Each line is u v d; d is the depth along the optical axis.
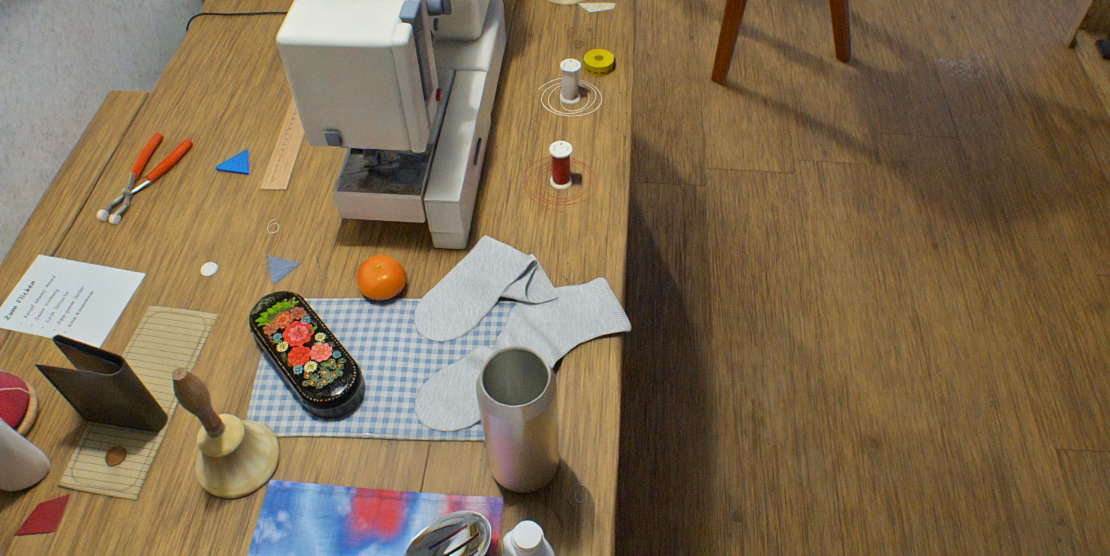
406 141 0.840
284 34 0.753
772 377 1.726
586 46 1.211
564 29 1.237
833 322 1.811
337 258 0.963
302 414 0.834
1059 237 1.962
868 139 2.179
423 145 0.844
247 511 0.770
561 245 0.973
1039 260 1.917
